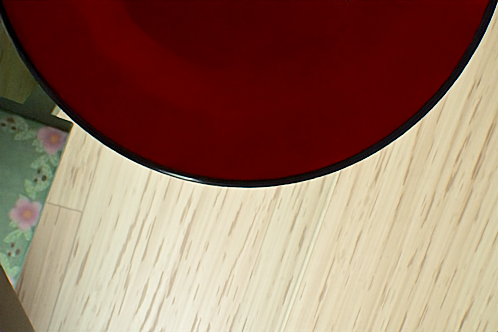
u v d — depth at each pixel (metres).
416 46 0.219
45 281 0.274
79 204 0.268
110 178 0.266
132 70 0.230
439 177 0.274
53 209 0.268
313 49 0.240
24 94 0.257
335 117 0.223
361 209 0.275
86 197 0.268
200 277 0.278
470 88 0.267
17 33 0.187
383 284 0.283
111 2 0.232
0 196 0.201
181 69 0.237
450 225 0.279
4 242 0.204
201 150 0.214
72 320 0.279
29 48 0.191
